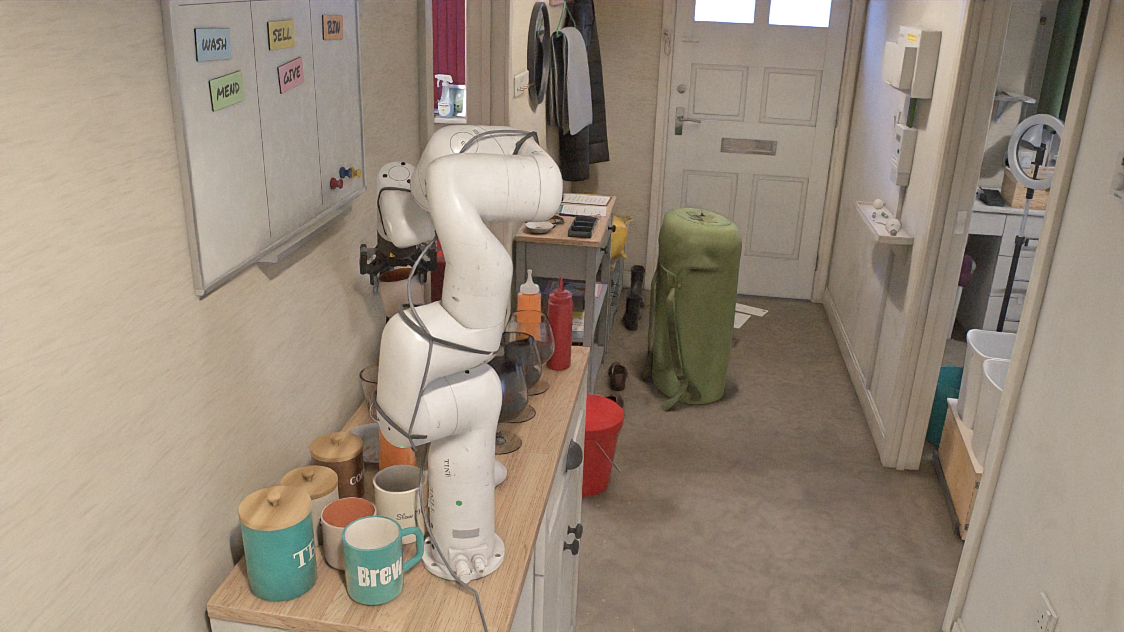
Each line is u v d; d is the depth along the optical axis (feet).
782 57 14.896
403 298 5.329
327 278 5.146
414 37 6.363
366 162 5.621
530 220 3.618
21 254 2.665
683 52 15.120
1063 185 6.295
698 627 8.037
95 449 3.110
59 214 2.823
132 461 3.345
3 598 2.685
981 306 14.493
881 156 12.567
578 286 12.806
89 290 3.010
